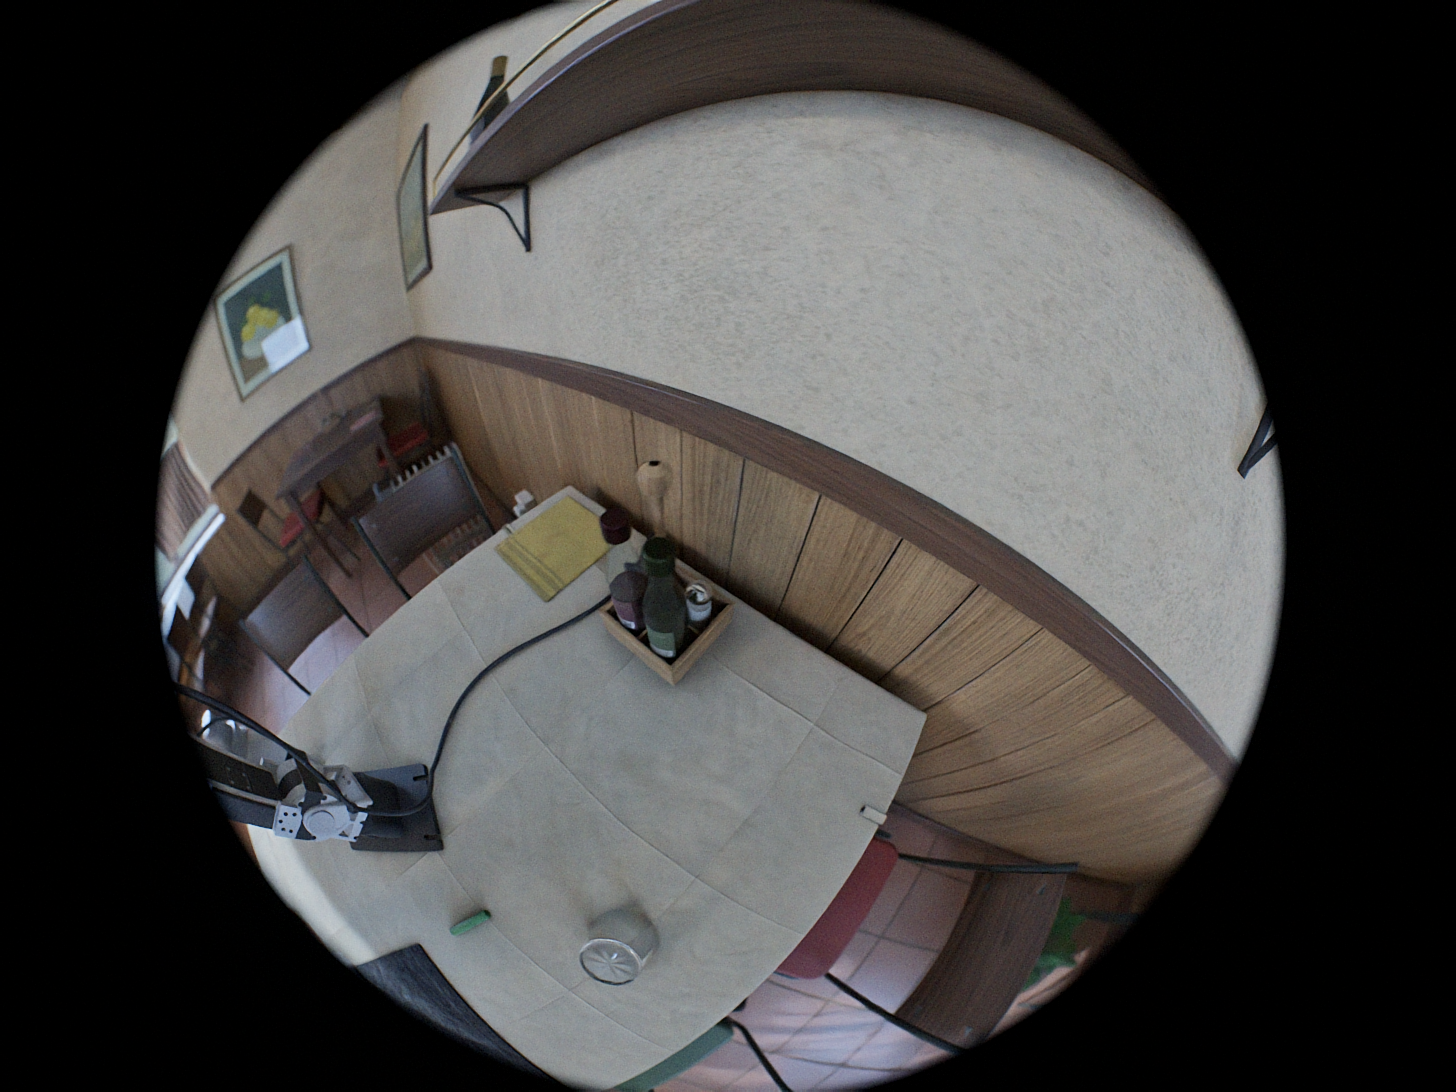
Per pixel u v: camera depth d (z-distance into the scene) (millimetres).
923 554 328
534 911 183
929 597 351
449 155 144
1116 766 200
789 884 245
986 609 303
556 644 445
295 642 365
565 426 660
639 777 333
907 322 210
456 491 714
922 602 362
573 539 585
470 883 183
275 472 814
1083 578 201
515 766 314
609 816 294
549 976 116
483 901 171
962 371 204
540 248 378
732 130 151
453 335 852
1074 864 123
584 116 126
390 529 579
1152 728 143
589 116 129
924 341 211
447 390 1308
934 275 170
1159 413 87
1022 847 480
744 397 360
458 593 478
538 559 546
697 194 221
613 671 428
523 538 577
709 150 177
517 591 498
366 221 549
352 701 291
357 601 1129
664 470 282
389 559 586
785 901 229
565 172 252
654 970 153
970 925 182
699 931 199
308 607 404
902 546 342
